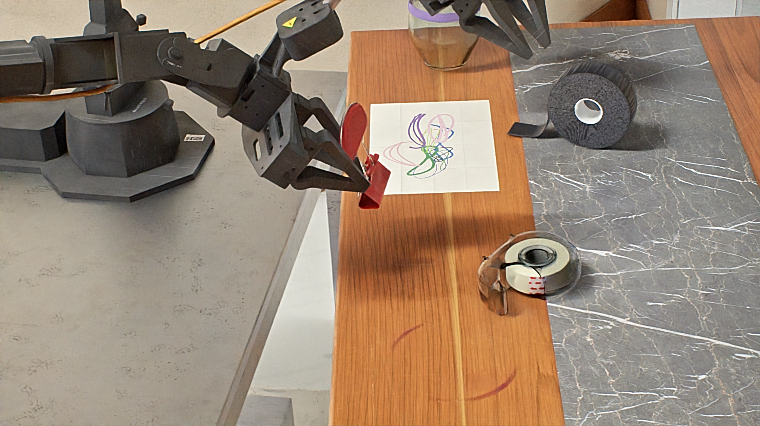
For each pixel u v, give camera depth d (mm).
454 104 1509
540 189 1359
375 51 1620
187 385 1386
